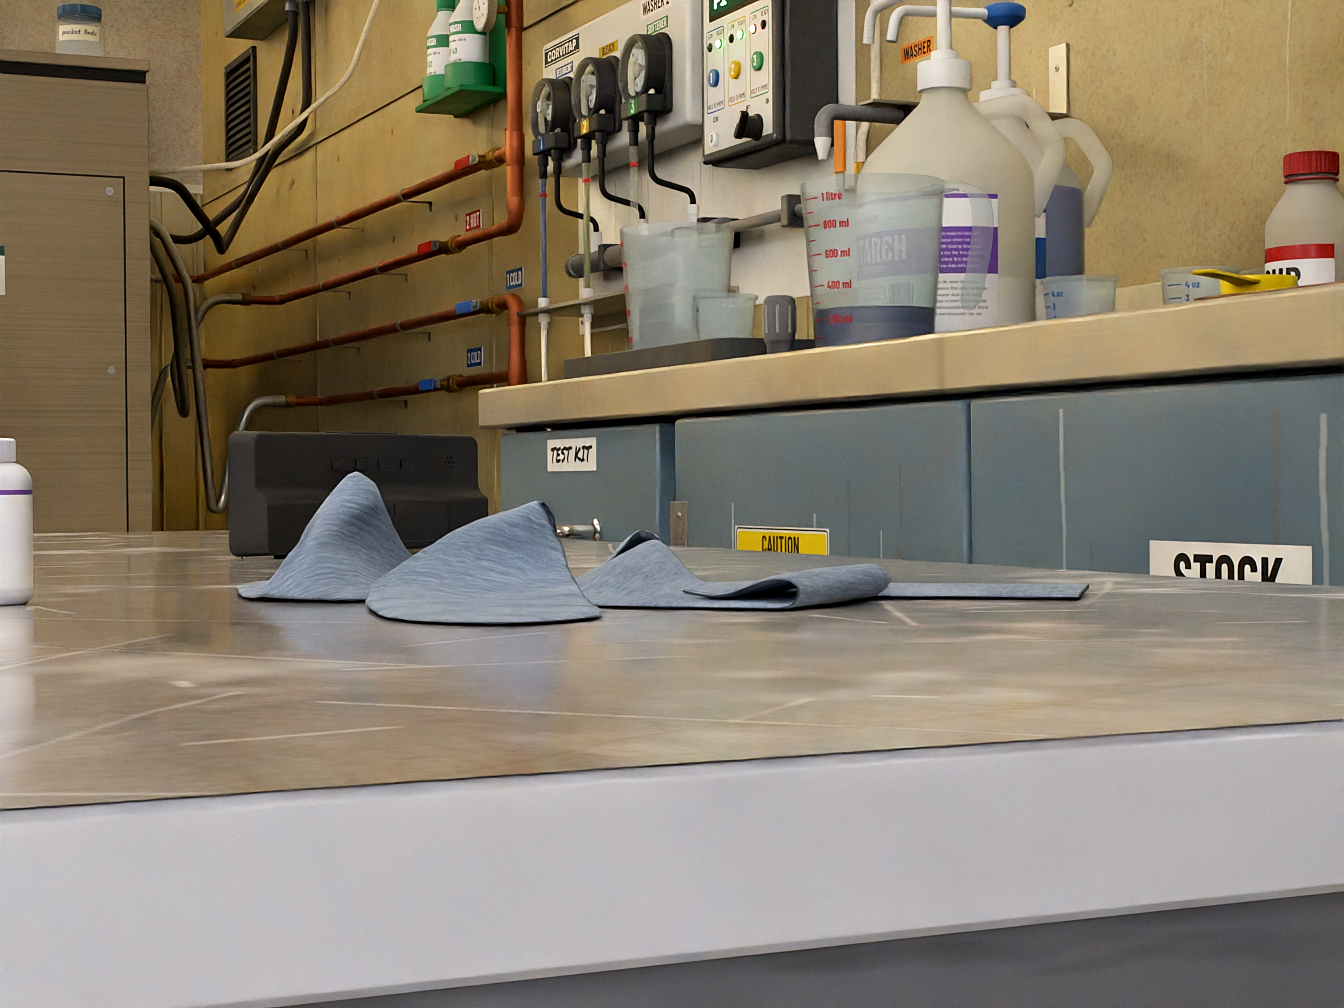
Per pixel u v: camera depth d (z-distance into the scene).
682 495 1.745
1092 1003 0.310
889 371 1.434
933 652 0.442
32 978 0.240
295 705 0.347
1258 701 0.342
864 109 2.206
